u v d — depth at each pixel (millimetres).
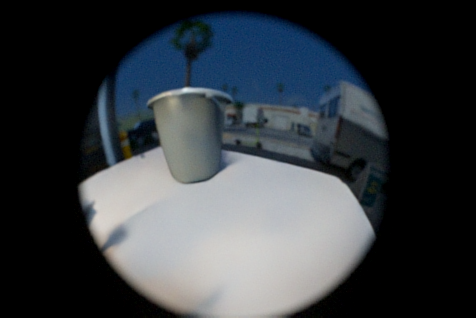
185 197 251
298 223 181
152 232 140
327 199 238
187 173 283
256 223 192
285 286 72
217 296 65
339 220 158
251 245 147
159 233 143
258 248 141
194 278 86
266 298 60
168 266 92
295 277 81
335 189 279
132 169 365
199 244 143
